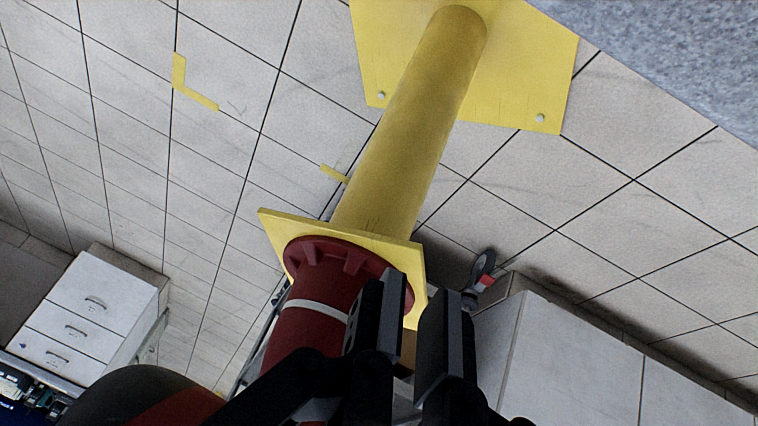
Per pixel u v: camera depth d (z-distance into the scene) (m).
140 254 2.958
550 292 1.796
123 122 1.924
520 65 1.143
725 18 0.199
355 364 0.147
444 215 1.682
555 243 1.596
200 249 2.599
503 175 1.446
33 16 1.624
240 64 1.467
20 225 3.314
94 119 1.983
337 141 1.581
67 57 1.729
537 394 1.491
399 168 0.844
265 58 1.415
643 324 1.768
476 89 1.235
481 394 0.157
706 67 0.216
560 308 1.647
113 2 1.452
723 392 1.888
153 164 2.091
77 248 3.272
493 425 0.157
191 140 1.858
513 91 1.203
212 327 3.589
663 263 1.497
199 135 1.816
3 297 3.196
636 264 1.541
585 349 1.616
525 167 1.393
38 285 3.290
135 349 3.270
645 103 1.124
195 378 5.183
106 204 2.571
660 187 1.287
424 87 0.945
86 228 2.935
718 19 0.200
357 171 0.867
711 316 1.608
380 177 0.831
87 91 1.846
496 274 1.845
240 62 1.461
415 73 0.975
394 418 1.754
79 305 2.769
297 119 1.566
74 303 2.764
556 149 1.308
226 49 1.441
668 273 1.523
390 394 0.145
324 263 0.738
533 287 1.779
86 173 2.375
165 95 1.704
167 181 2.167
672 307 1.641
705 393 1.715
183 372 5.159
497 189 1.499
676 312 1.653
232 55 1.451
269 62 1.422
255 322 3.183
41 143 2.296
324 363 0.144
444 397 0.157
